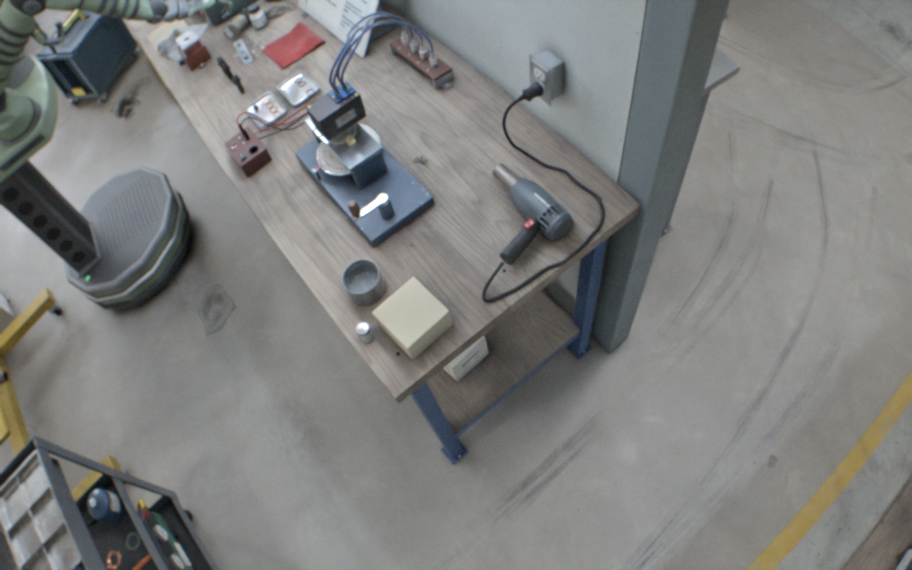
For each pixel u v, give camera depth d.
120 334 2.279
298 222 1.381
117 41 2.702
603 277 1.824
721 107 2.646
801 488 2.045
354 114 1.268
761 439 2.110
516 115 1.483
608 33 1.046
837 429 2.117
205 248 2.412
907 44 2.920
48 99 1.432
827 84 2.734
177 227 2.253
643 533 2.006
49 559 1.109
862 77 2.772
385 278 1.324
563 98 1.330
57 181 2.619
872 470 2.059
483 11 1.312
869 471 2.059
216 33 1.670
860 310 2.283
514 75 1.423
